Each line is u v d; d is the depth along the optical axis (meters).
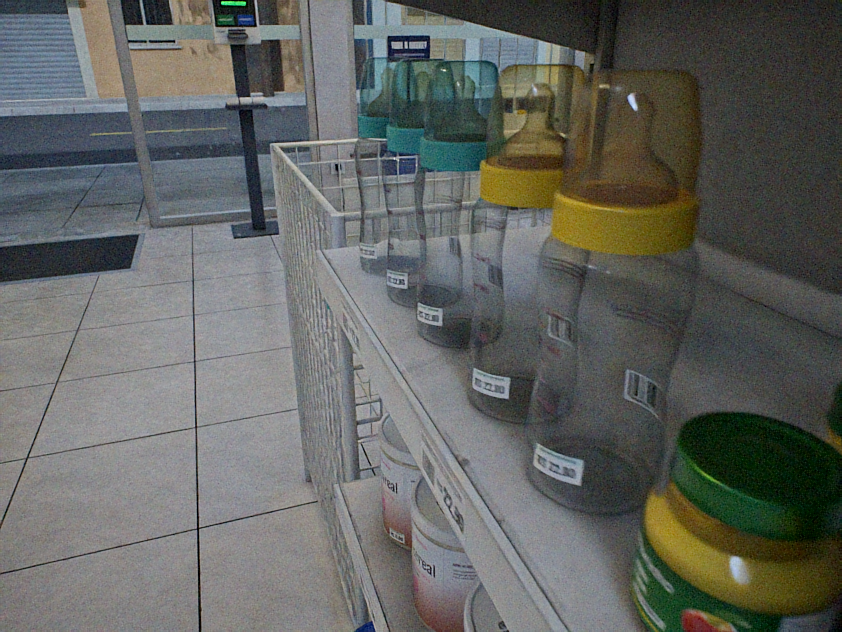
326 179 3.728
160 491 1.428
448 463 0.296
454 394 0.353
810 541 0.169
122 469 1.504
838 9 0.387
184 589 1.169
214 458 1.541
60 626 1.096
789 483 0.176
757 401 0.343
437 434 0.317
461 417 0.331
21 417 1.720
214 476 1.476
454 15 0.549
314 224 0.812
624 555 0.241
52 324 2.301
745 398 0.346
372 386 1.860
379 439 0.608
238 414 1.725
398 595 0.578
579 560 0.239
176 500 1.399
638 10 0.557
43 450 1.578
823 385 0.358
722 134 0.487
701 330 0.429
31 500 1.403
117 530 1.313
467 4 0.549
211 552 1.254
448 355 0.397
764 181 0.457
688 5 0.502
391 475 0.604
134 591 1.165
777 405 0.339
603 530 0.253
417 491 0.532
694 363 0.384
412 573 0.559
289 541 1.280
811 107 0.414
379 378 0.410
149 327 2.268
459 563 0.493
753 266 0.477
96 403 1.785
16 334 2.223
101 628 1.092
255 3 2.962
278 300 2.499
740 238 0.485
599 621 0.213
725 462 0.185
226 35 2.975
